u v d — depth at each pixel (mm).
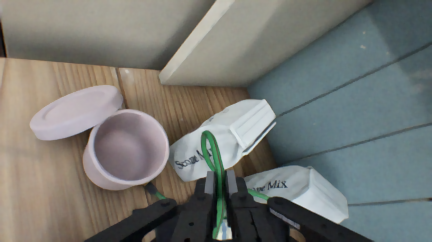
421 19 290
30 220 207
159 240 105
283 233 102
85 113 201
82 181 245
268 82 477
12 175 212
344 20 359
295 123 438
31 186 217
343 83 367
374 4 326
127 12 289
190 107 390
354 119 359
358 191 364
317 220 91
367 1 324
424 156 300
